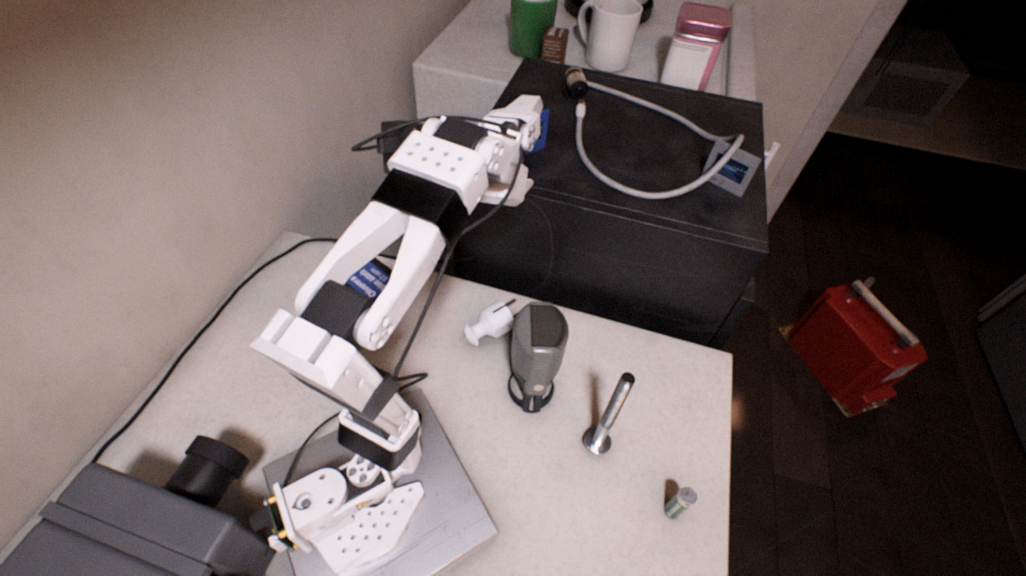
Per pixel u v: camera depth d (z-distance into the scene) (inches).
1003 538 47.24
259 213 24.46
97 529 13.31
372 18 29.51
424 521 16.97
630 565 17.01
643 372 21.92
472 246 24.39
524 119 16.21
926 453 52.37
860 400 53.41
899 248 72.42
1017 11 86.86
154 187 18.49
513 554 17.06
